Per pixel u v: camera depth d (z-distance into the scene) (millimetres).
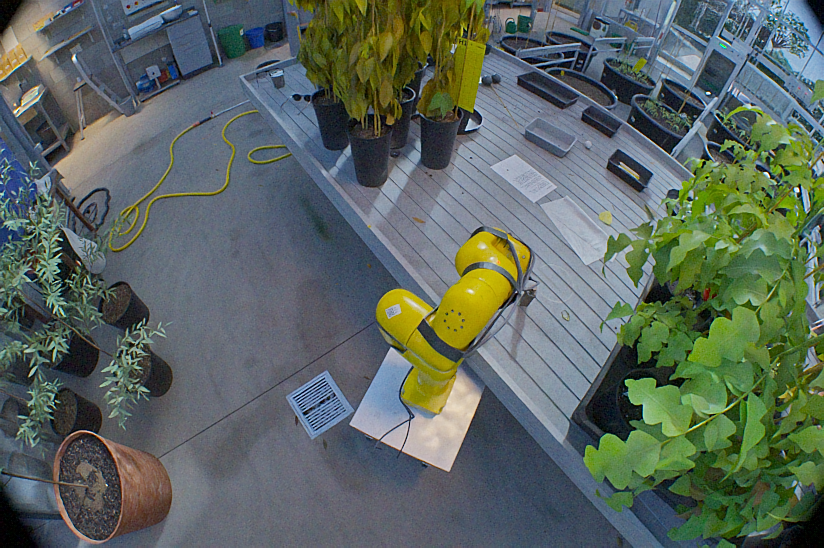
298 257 1873
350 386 1488
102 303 1369
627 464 278
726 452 320
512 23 4353
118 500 735
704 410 254
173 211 2036
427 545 1096
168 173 2269
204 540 985
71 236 1244
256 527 1070
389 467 1290
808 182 240
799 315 245
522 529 1134
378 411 860
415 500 1211
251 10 3495
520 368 828
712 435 239
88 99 2696
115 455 831
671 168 1426
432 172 1222
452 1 686
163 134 2604
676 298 610
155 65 2859
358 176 1133
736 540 430
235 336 1576
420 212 1105
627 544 1038
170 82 3205
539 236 1079
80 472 746
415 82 1292
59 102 2374
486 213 1120
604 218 1150
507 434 1390
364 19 732
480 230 616
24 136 1439
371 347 1604
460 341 459
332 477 1245
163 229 1941
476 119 1452
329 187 1142
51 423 930
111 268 1733
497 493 1234
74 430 970
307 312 1686
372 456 1313
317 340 1605
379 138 962
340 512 1159
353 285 1792
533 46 3376
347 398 1455
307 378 1493
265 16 3698
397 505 1195
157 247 1854
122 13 2300
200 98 2987
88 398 1241
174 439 1234
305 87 1589
